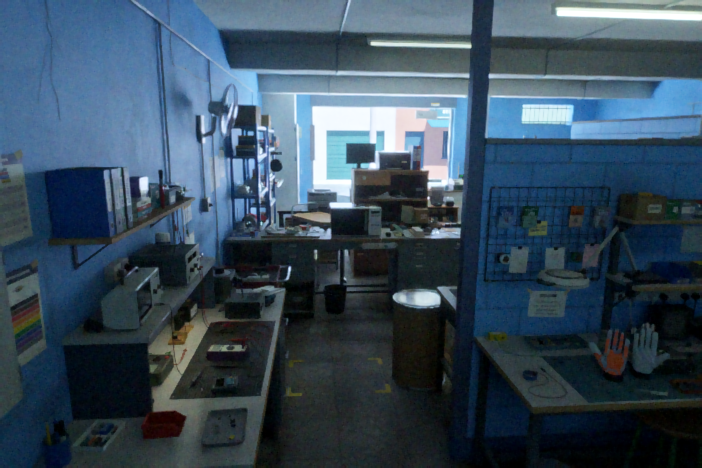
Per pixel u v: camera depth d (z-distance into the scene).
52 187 1.567
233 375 2.041
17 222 1.413
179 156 3.139
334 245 4.671
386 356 4.025
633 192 2.490
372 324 4.712
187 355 2.230
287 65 5.141
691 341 2.526
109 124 2.063
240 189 5.089
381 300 5.409
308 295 5.226
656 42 4.912
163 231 2.791
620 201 2.448
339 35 4.606
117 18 2.158
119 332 1.710
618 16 3.567
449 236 4.788
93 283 1.900
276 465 2.680
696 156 2.479
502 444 2.730
